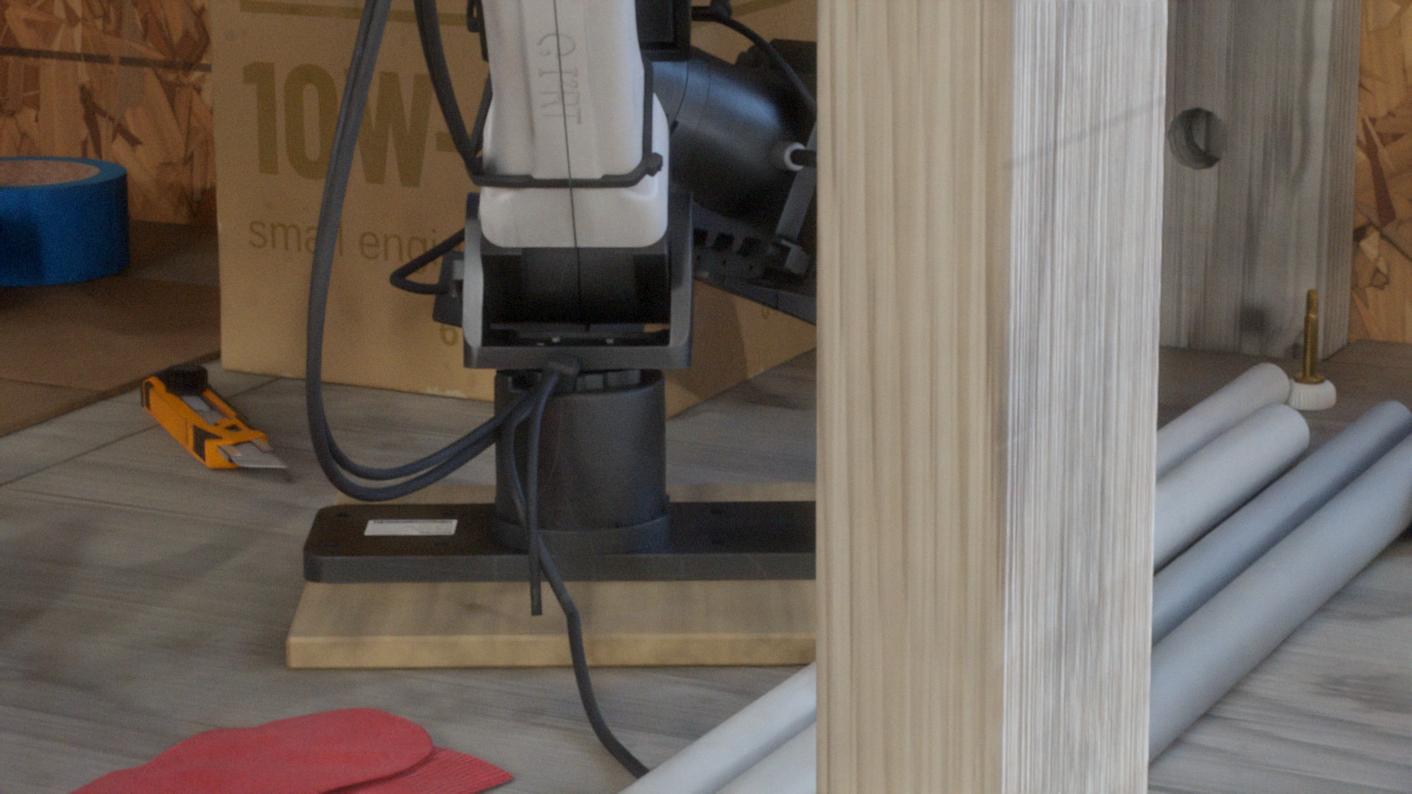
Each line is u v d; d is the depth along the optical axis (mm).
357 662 1192
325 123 1568
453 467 1170
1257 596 1186
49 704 1162
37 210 1782
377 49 1048
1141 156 684
